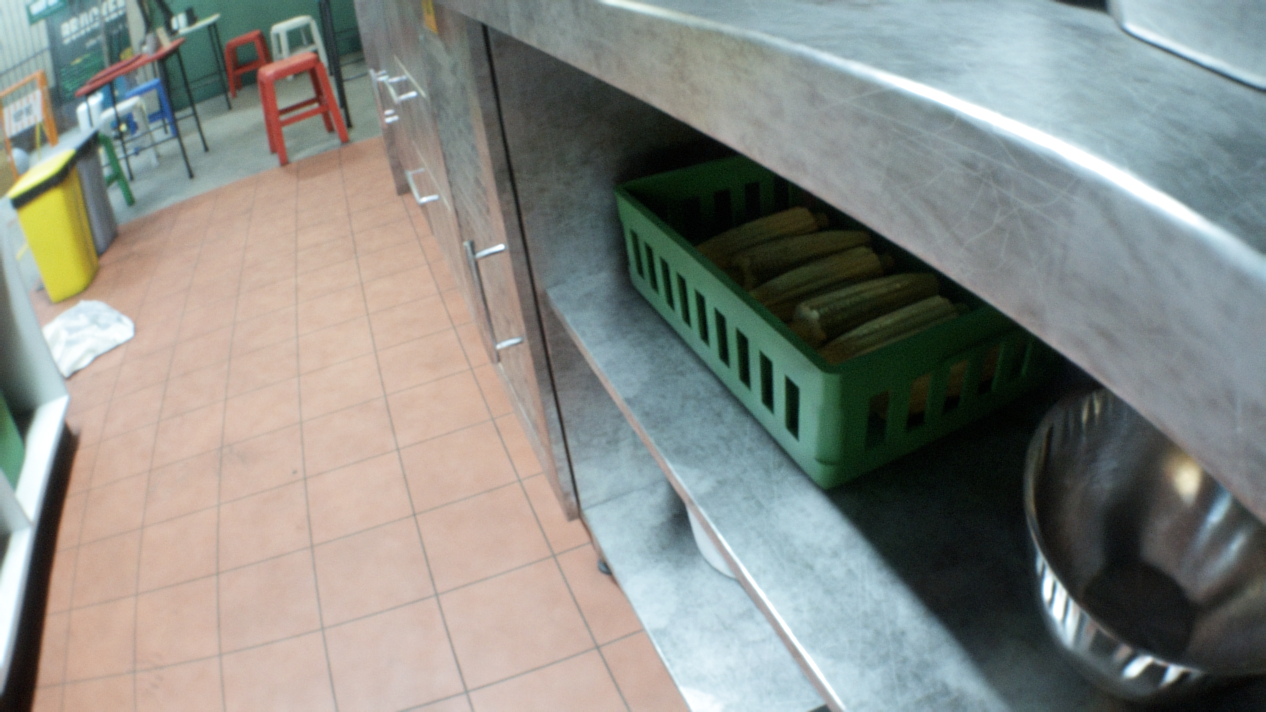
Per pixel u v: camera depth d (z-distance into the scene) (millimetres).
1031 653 415
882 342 651
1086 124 117
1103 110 124
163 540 1307
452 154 1172
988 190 131
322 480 1431
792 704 781
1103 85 140
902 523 536
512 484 1372
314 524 1327
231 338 1970
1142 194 95
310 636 1104
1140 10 182
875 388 530
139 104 3790
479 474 1404
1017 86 138
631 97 829
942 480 566
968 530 518
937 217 148
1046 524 447
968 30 187
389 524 1313
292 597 1177
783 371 571
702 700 805
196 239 2695
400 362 1760
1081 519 461
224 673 1034
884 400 602
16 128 3701
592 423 1024
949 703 401
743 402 670
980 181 132
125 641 1076
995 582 473
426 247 2284
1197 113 126
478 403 1591
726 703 797
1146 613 406
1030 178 119
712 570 968
